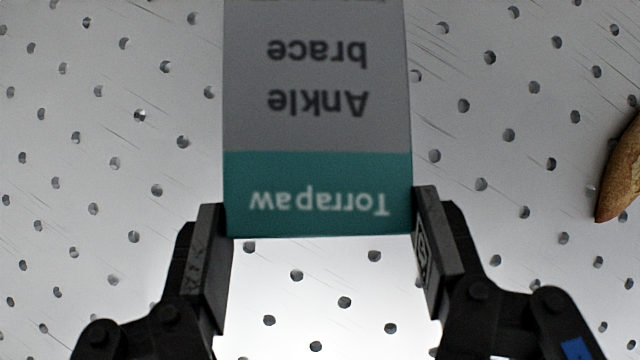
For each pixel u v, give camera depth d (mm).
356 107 137
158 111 391
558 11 361
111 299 406
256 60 137
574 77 364
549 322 92
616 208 344
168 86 389
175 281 118
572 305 94
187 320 103
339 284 390
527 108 369
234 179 135
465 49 370
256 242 393
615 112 363
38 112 401
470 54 370
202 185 392
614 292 374
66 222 404
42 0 391
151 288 402
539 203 374
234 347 401
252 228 135
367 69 138
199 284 112
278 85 137
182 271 121
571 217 373
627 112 362
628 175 336
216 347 402
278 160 136
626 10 355
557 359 84
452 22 369
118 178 397
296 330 396
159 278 401
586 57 362
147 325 102
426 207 126
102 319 104
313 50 138
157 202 396
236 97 136
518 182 374
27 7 393
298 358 397
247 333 399
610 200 348
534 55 366
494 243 379
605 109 364
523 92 369
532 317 95
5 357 421
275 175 136
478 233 379
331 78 137
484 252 380
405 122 137
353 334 393
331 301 392
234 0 138
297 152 136
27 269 411
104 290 406
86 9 389
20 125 401
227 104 136
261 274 394
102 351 97
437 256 112
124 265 402
